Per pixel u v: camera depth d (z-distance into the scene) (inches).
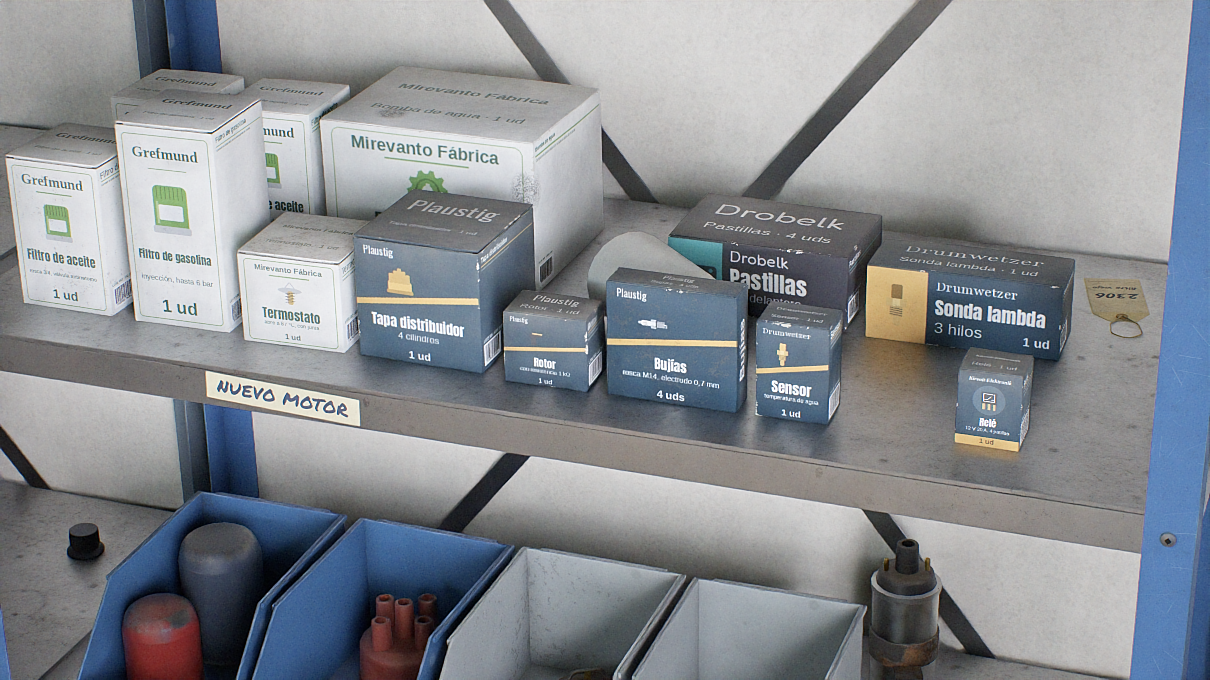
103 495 96.19
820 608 78.01
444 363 68.60
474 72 82.10
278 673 78.72
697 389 65.75
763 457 63.55
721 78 78.82
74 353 70.77
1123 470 62.12
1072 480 61.64
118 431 94.53
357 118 74.03
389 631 80.28
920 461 62.77
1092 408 65.59
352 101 75.65
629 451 65.02
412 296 68.09
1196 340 57.65
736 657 79.96
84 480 96.23
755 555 85.96
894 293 69.40
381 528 83.31
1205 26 54.48
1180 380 58.22
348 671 82.95
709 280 65.27
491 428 66.38
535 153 71.91
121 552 91.42
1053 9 73.79
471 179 72.90
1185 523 59.73
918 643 79.22
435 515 90.49
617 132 81.03
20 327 71.87
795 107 78.27
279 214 76.45
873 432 64.40
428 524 90.79
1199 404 58.30
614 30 79.52
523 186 72.34
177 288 71.21
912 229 78.52
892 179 78.06
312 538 84.61
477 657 78.12
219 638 82.69
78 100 88.68
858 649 77.62
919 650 79.30
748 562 86.19
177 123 69.22
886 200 78.44
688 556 87.04
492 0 80.46
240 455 92.05
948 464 62.58
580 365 66.73
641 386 66.36
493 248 67.66
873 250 72.46
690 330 65.06
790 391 64.80
